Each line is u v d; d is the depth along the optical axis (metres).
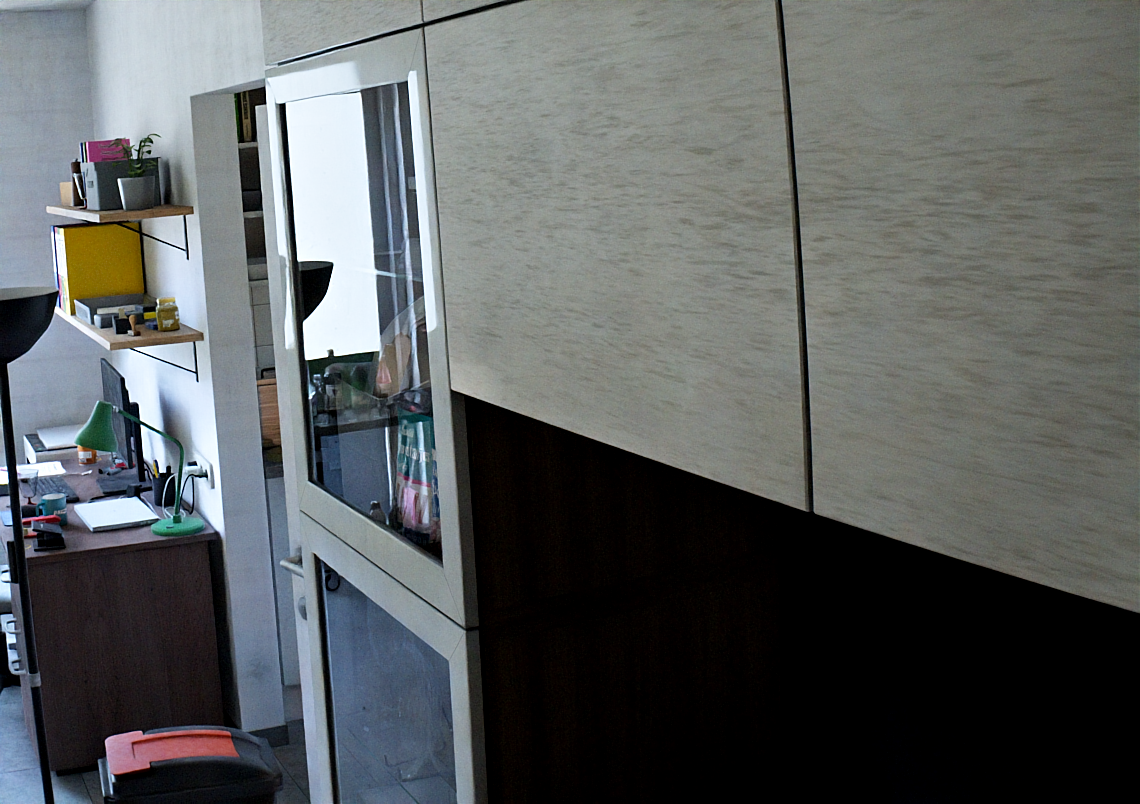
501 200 1.308
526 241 1.264
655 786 1.509
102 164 4.611
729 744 1.539
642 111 1.058
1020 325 0.694
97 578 4.241
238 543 4.343
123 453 4.900
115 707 4.237
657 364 1.058
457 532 1.456
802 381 0.885
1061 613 0.983
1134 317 0.618
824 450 0.862
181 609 4.312
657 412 1.061
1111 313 0.632
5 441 3.042
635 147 1.072
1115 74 0.623
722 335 0.971
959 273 0.739
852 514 0.836
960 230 0.736
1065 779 0.967
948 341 0.749
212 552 4.523
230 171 4.386
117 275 5.212
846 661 1.248
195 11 4.213
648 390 1.073
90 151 5.075
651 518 1.517
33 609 4.180
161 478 4.713
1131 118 0.615
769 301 0.916
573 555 1.488
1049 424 0.674
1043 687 0.998
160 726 4.274
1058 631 0.986
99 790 4.080
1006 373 0.705
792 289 0.890
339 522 1.840
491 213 1.331
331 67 1.748
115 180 4.631
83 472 5.320
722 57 0.952
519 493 1.472
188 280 4.559
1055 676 0.986
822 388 0.863
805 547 1.311
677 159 1.016
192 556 4.330
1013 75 0.691
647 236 1.063
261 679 4.345
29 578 4.181
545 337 1.238
